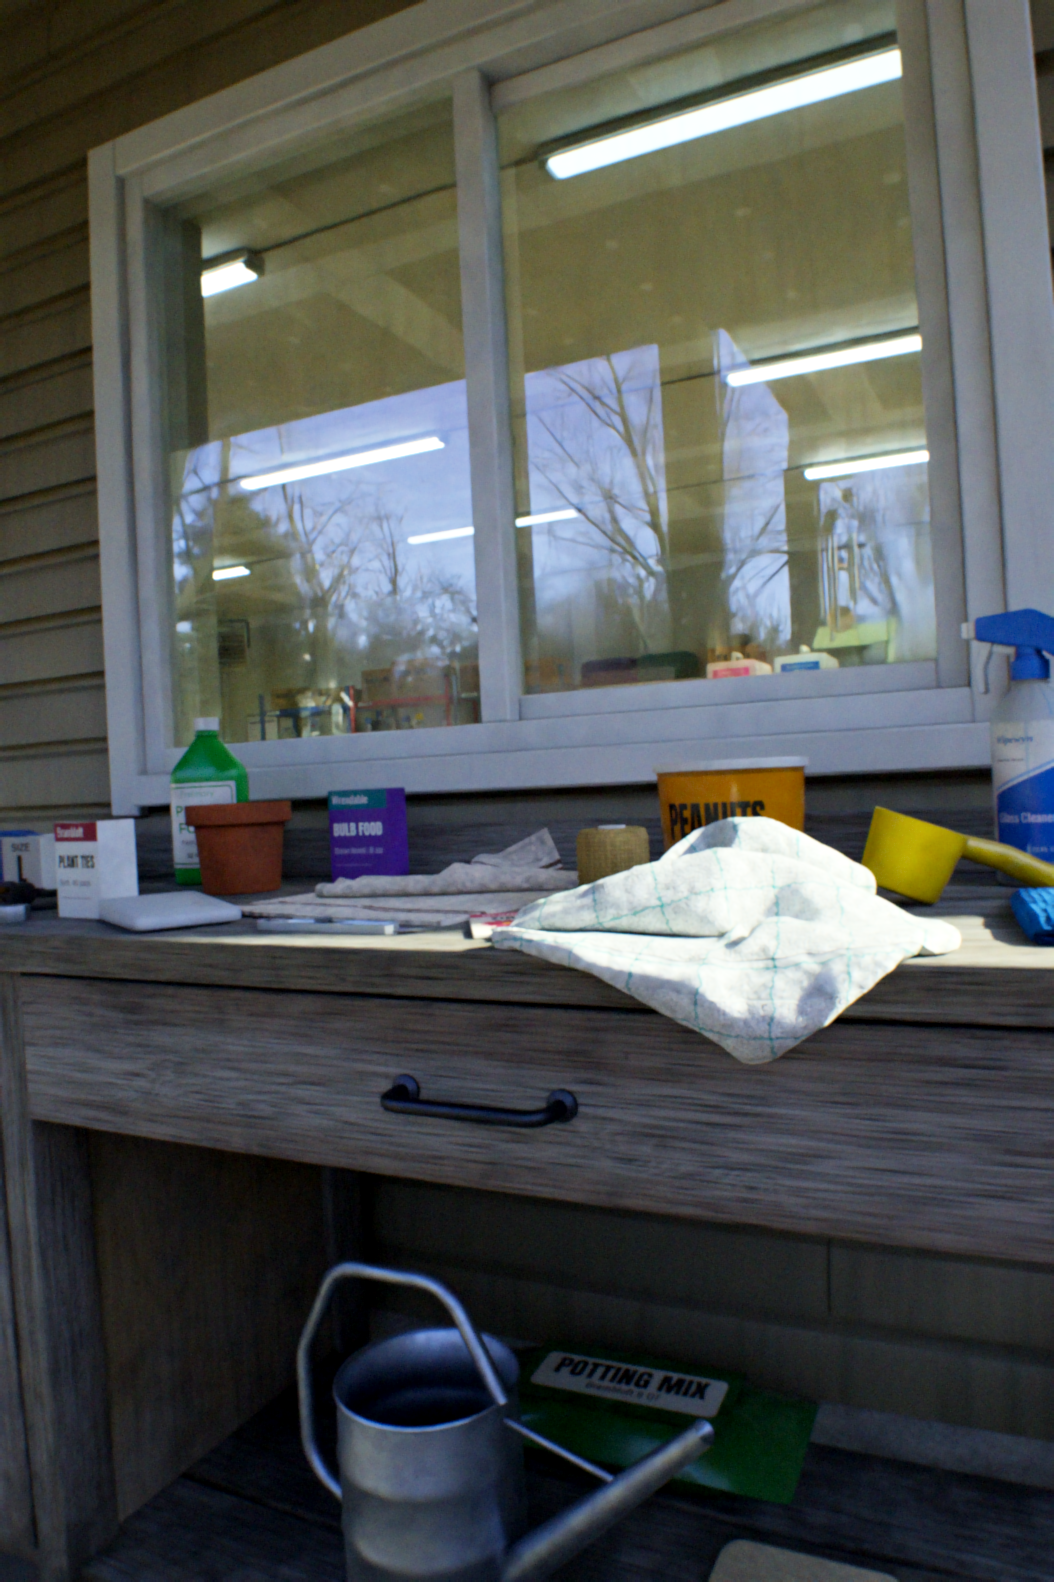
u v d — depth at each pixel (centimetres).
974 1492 106.0
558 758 134.9
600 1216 137.6
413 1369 106.4
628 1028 71.1
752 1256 128.2
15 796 184.1
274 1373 130.7
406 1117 79.3
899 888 84.8
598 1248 137.2
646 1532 103.4
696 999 63.7
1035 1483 115.1
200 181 165.4
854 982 61.7
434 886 109.1
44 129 179.7
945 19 114.4
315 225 293.8
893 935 63.9
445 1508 89.7
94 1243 105.0
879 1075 63.9
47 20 176.7
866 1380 122.2
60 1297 100.9
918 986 61.7
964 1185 61.9
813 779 125.9
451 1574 89.8
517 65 141.8
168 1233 116.1
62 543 176.9
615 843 93.9
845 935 65.2
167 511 172.2
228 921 96.9
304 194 277.6
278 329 360.2
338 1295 140.8
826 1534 101.5
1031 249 110.0
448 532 649.8
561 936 71.2
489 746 143.1
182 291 176.6
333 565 747.2
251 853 126.1
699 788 99.0
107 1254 108.3
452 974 75.8
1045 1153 59.9
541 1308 141.2
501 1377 103.4
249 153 158.8
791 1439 109.9
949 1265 118.4
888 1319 120.8
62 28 174.7
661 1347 133.5
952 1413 117.8
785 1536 102.6
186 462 176.5
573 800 137.6
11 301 181.5
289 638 929.0
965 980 60.6
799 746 121.4
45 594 179.3
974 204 114.0
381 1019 80.0
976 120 112.0
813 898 73.2
